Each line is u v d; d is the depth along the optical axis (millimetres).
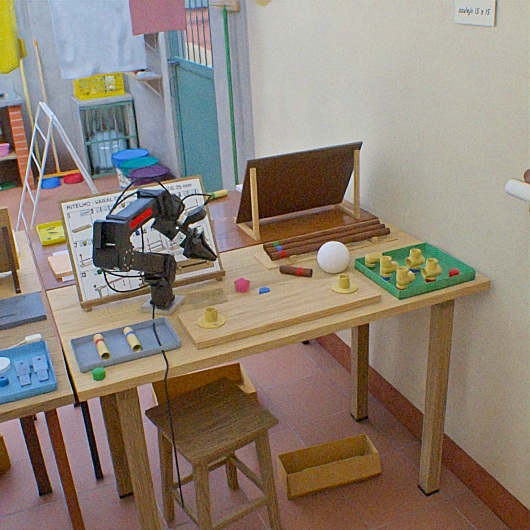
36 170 6178
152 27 3377
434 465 2217
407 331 2460
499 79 1748
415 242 2230
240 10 3257
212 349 1686
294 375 2989
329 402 2792
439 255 2094
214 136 4179
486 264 1965
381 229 2243
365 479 2358
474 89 1847
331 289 1900
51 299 1997
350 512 2222
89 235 1939
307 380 2949
